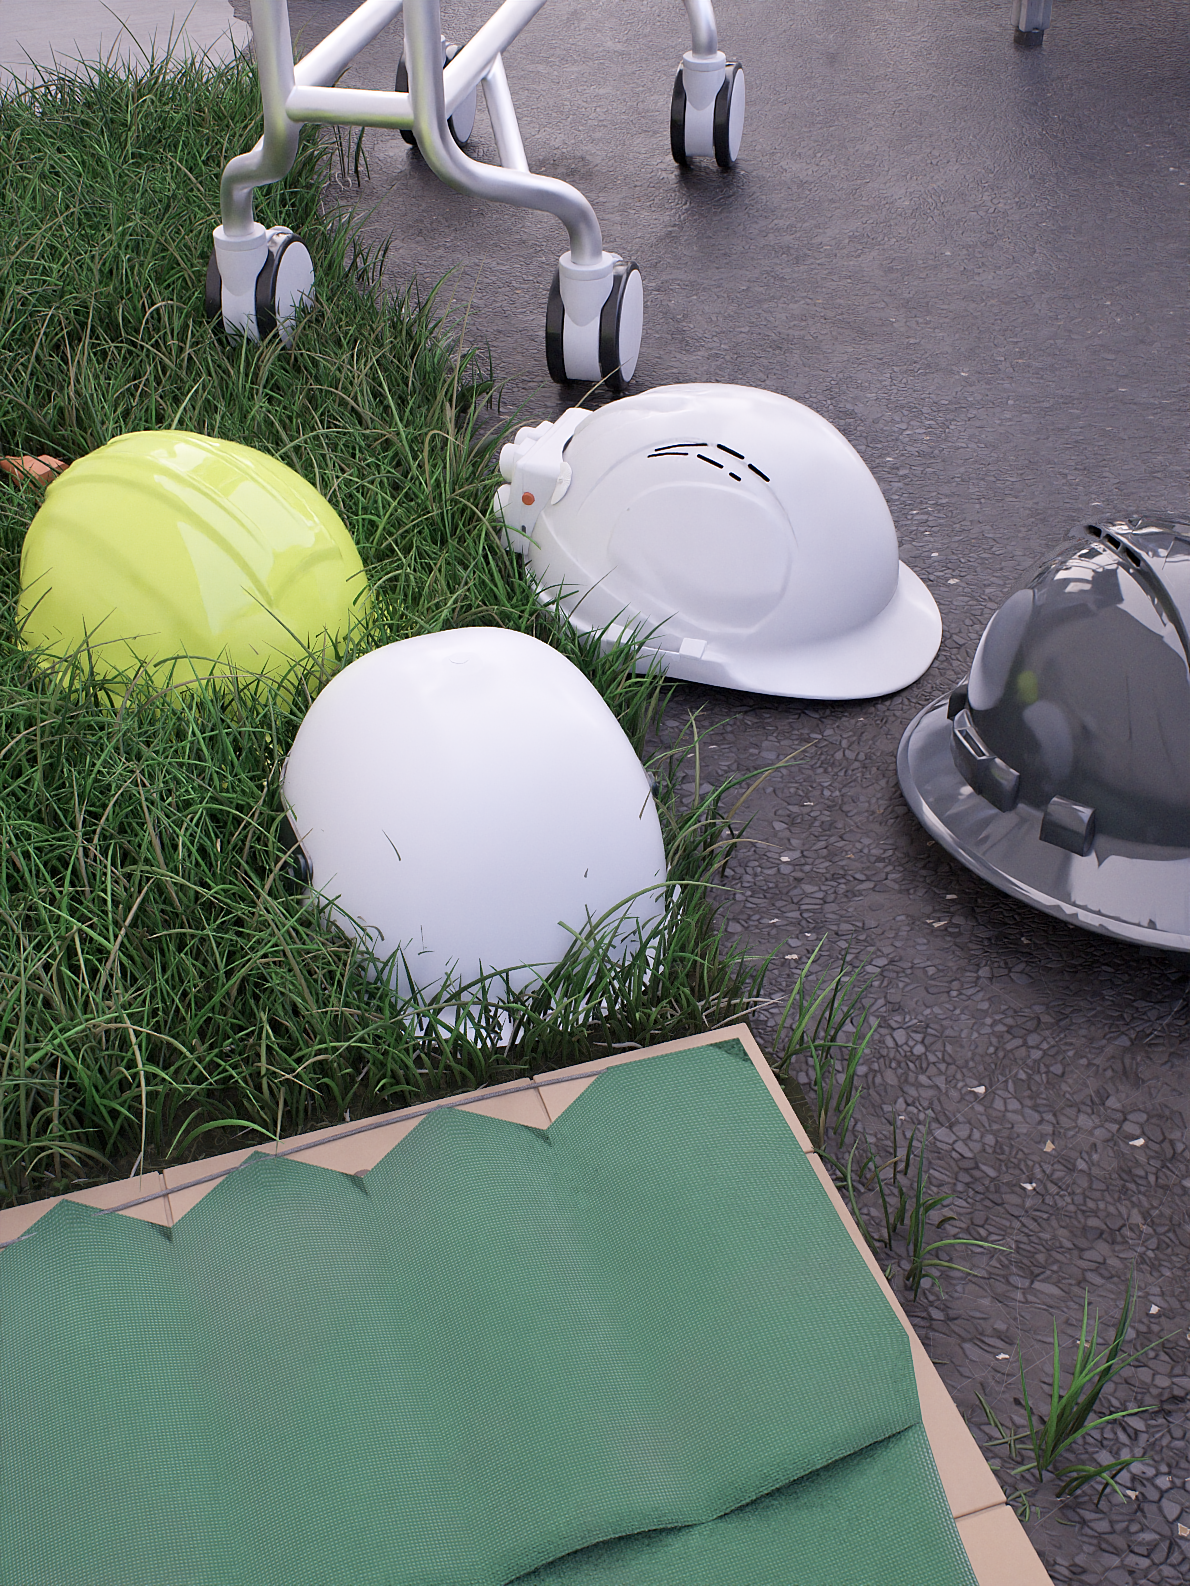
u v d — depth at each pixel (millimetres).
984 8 2428
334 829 987
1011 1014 1013
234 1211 900
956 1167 931
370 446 1474
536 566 1282
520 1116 952
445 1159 922
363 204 1924
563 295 1519
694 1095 955
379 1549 757
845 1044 940
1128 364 1622
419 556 1333
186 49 2329
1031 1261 886
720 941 1063
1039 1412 823
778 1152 927
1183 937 973
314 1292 853
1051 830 1021
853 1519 777
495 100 1455
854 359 1635
